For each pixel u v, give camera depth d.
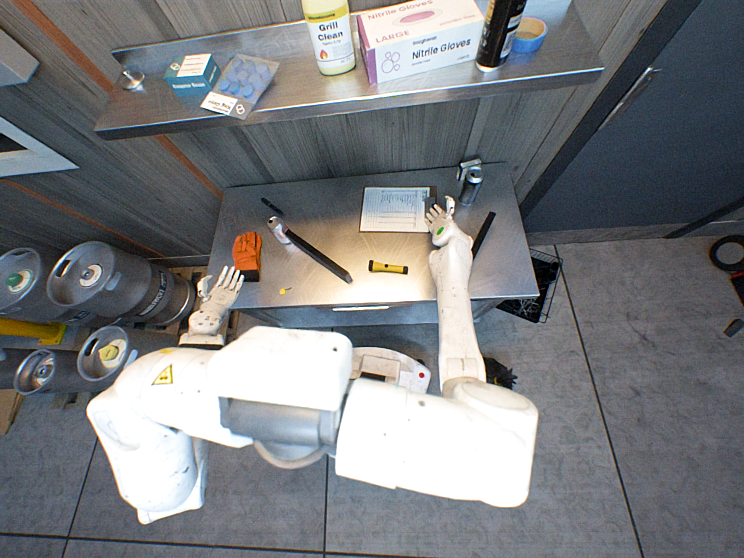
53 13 0.652
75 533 1.607
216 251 1.111
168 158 1.093
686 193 1.346
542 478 1.439
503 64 0.546
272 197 1.175
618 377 1.559
